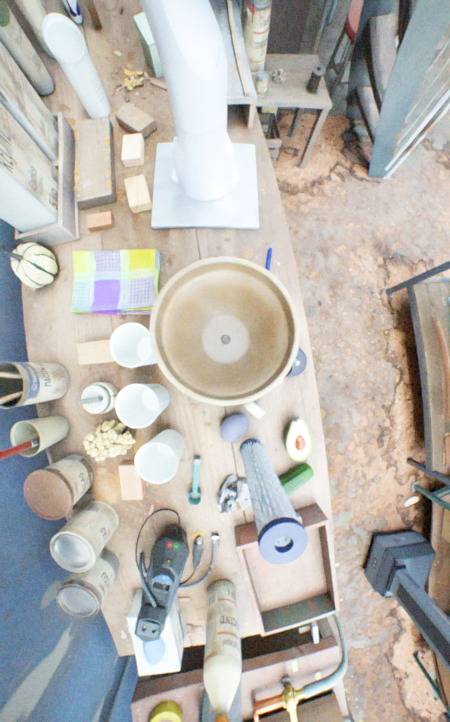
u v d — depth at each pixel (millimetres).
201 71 191
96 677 380
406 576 1046
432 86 1388
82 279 395
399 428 1370
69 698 328
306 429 405
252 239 430
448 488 1241
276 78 804
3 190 247
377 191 1348
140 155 387
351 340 1339
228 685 251
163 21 160
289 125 1279
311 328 1316
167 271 418
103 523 370
